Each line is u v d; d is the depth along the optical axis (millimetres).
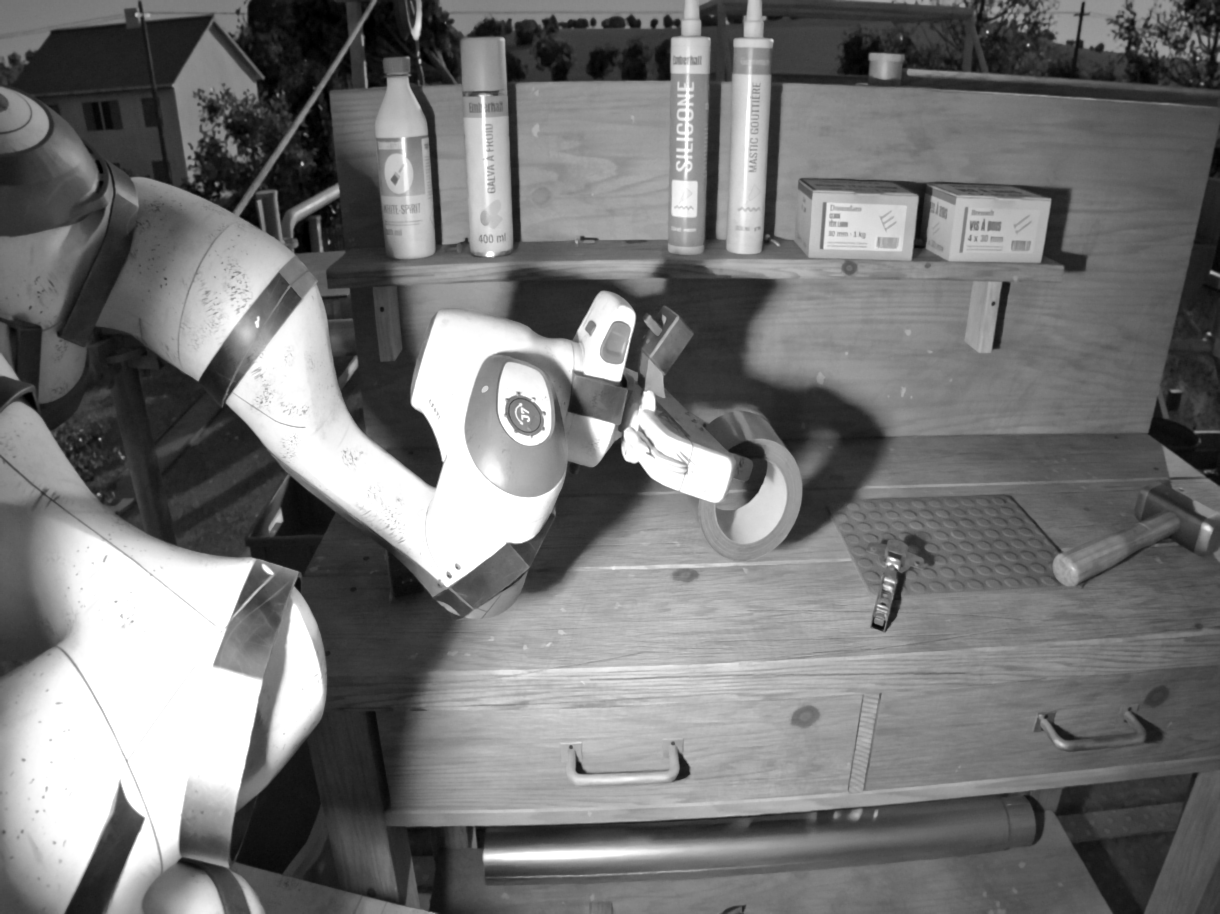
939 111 982
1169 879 989
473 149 895
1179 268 1073
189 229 520
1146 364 1126
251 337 526
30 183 423
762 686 741
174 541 1269
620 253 955
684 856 1231
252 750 368
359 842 812
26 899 282
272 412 560
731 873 1244
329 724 752
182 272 512
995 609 794
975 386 1126
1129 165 1016
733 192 939
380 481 632
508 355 622
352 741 760
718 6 2834
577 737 774
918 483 1031
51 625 369
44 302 466
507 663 730
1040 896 1216
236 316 520
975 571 846
